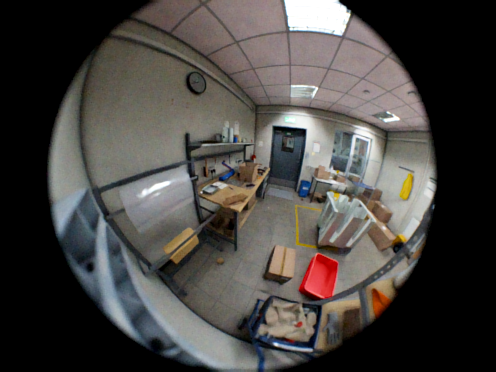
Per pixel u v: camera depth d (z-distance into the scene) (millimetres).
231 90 1414
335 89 907
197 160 1167
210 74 900
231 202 958
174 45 336
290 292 591
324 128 2081
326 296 365
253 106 2581
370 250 565
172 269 765
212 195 1103
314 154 2455
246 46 578
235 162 2224
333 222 886
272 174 3563
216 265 978
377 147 1230
